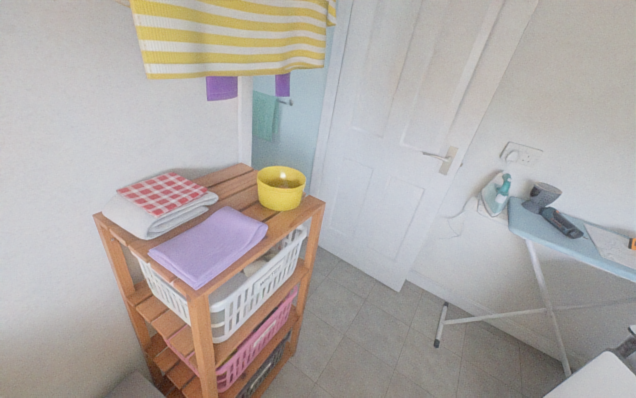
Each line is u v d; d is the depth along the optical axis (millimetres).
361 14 1319
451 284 1788
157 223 621
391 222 1660
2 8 442
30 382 722
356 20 1343
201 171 923
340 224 1904
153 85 684
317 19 424
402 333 1576
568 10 1057
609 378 686
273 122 2022
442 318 1681
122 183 716
